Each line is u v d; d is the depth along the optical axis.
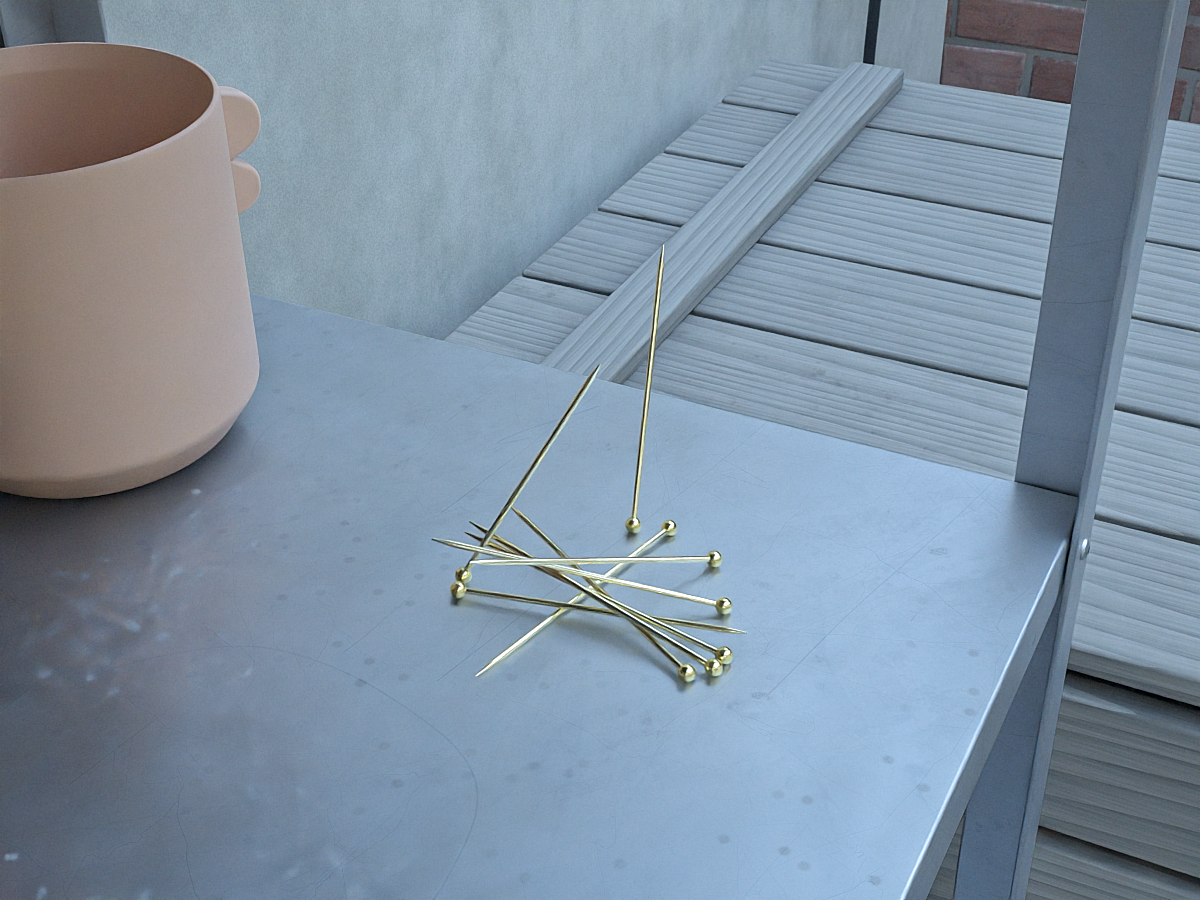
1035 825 0.797
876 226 1.283
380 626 0.638
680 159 1.395
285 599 0.653
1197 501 0.972
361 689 0.608
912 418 1.052
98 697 0.607
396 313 1.219
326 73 1.070
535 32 1.308
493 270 1.339
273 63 1.018
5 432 0.673
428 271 1.247
